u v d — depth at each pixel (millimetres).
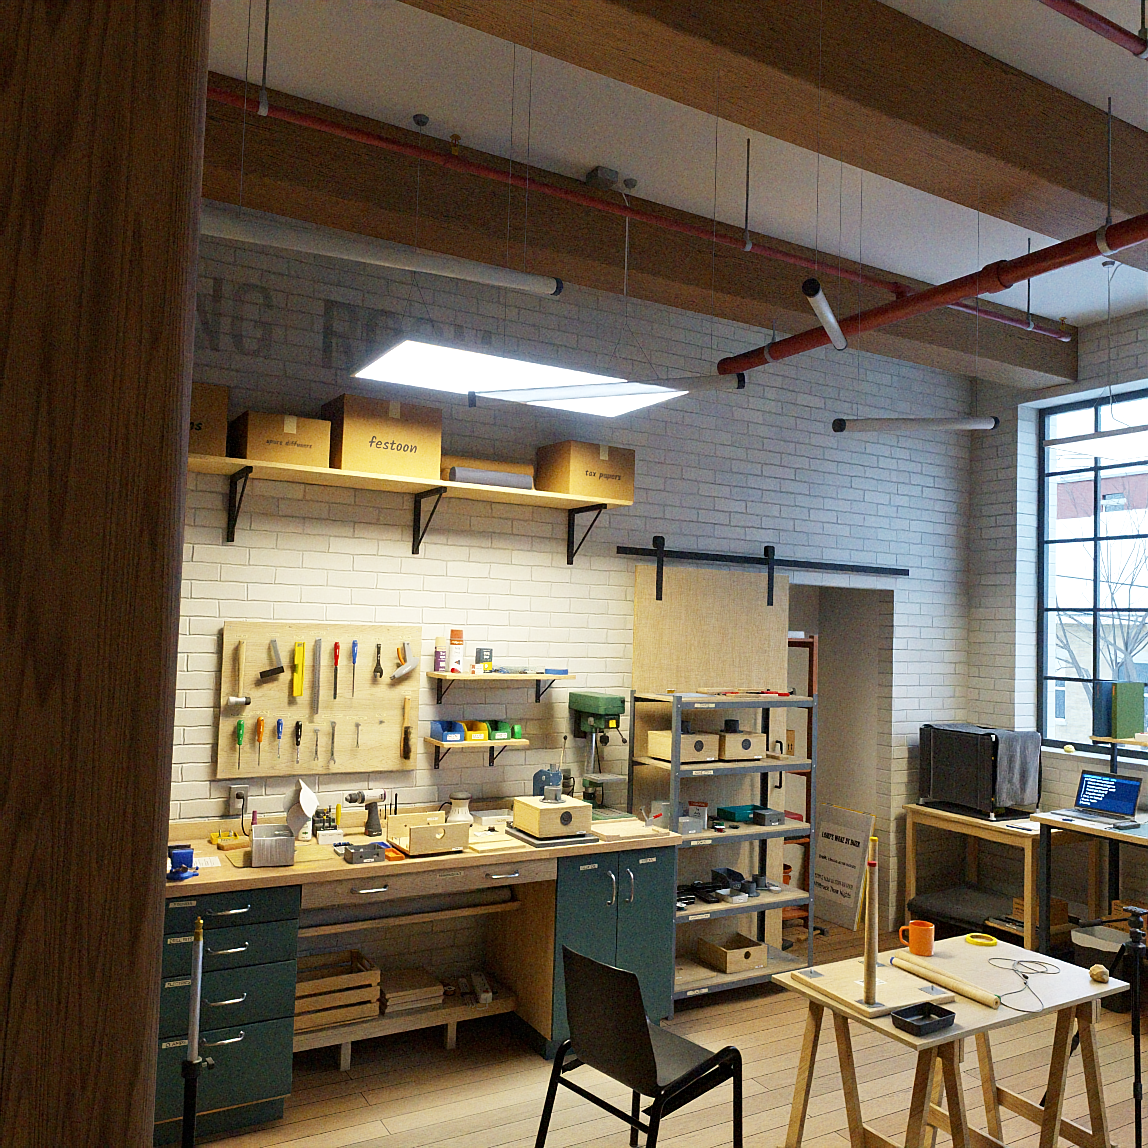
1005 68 3166
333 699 4242
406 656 4376
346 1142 3365
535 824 4036
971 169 3199
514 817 4212
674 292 4474
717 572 5267
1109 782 5155
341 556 4311
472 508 4633
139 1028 430
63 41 424
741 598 5345
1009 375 5703
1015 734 5607
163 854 440
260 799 4110
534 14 2458
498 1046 4165
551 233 4024
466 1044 4174
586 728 4708
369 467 4040
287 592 4189
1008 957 3292
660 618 5072
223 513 4066
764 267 4597
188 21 451
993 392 6306
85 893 420
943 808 5799
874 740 6118
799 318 4788
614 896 4101
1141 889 5326
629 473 4704
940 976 3006
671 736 4704
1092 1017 2962
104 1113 421
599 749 4949
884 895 5985
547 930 4067
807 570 5688
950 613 6296
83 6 429
